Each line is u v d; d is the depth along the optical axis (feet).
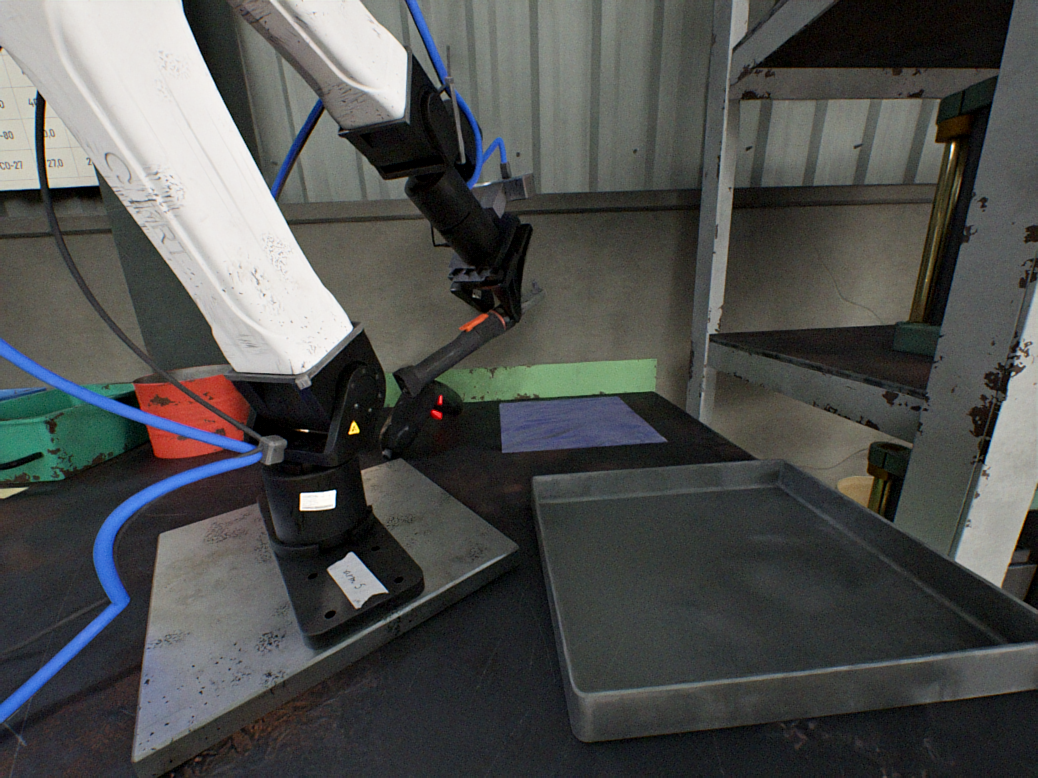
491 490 1.290
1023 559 1.560
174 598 0.804
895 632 0.701
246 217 0.670
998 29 1.619
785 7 1.432
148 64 0.526
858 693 0.571
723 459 1.430
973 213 0.898
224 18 2.282
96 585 0.928
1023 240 0.813
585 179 2.855
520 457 1.526
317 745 0.579
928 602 0.759
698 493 1.190
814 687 0.561
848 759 0.531
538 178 2.803
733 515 1.072
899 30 1.615
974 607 0.713
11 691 0.674
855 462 3.070
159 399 1.593
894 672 0.564
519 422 1.904
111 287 2.410
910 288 2.720
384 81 0.947
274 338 0.726
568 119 2.720
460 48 2.544
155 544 1.078
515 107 2.669
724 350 1.971
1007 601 0.663
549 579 0.771
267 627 0.725
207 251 0.633
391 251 2.455
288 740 0.587
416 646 0.737
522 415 2.003
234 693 0.605
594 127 2.725
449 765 0.548
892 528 0.863
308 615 0.707
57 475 1.485
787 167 2.907
